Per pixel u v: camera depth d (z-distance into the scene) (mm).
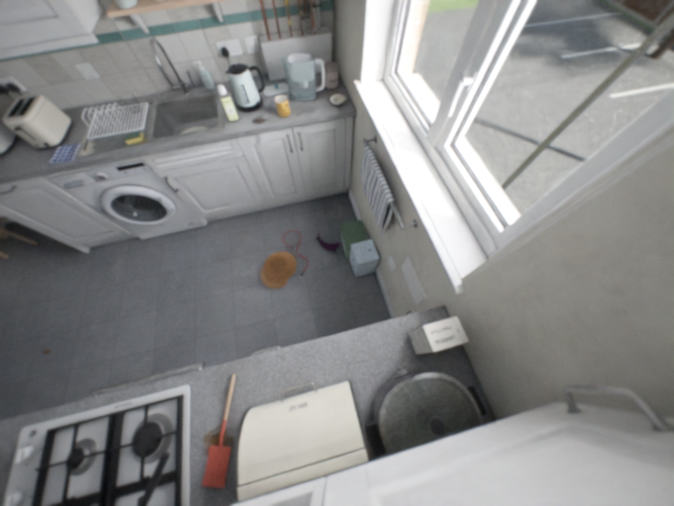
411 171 1051
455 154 957
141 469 732
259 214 2299
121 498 733
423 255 1081
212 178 1758
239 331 1825
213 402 849
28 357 1770
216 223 2264
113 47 1424
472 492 278
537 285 540
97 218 1816
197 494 739
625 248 370
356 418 696
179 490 726
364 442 656
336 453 649
